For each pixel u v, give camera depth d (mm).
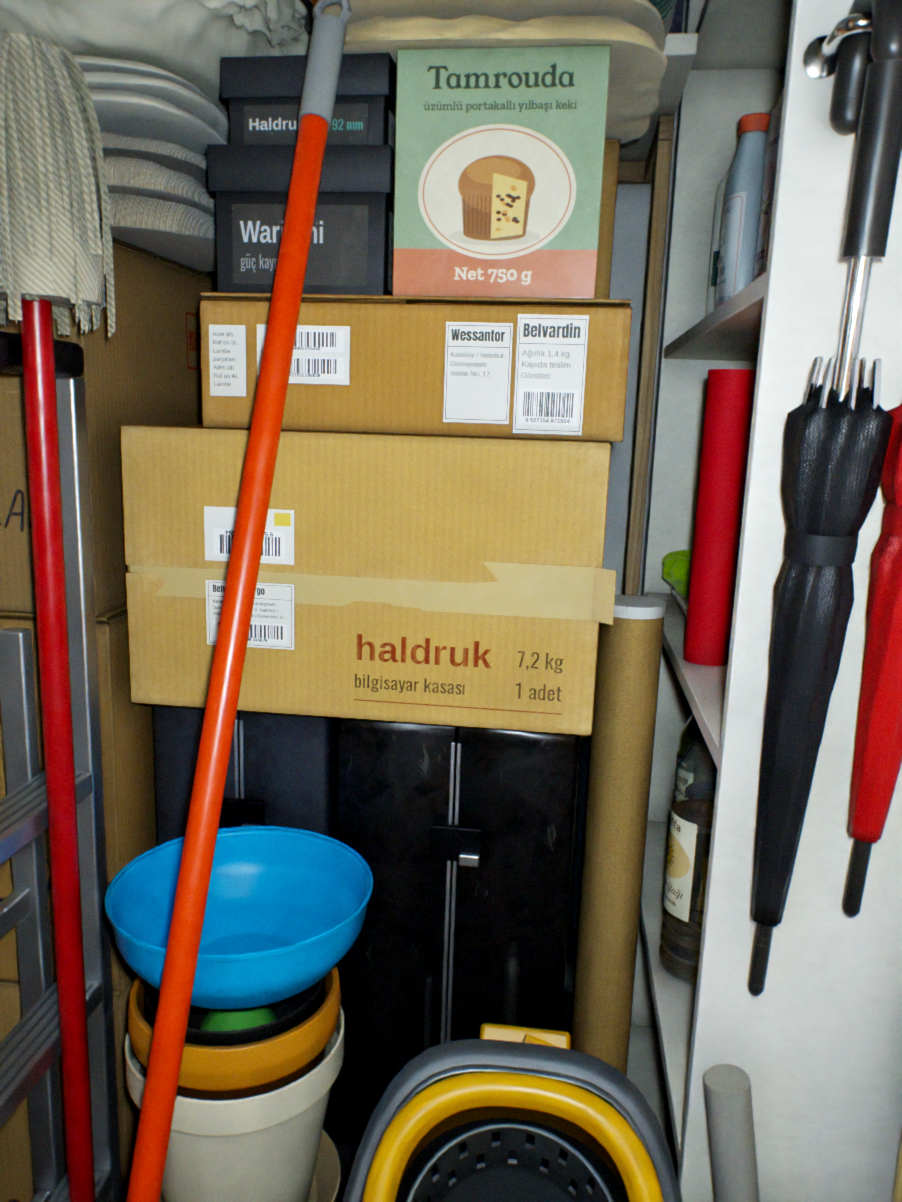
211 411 845
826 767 655
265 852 936
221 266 822
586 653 828
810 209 585
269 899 922
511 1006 911
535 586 822
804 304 597
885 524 561
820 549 550
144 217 824
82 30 781
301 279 723
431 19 751
